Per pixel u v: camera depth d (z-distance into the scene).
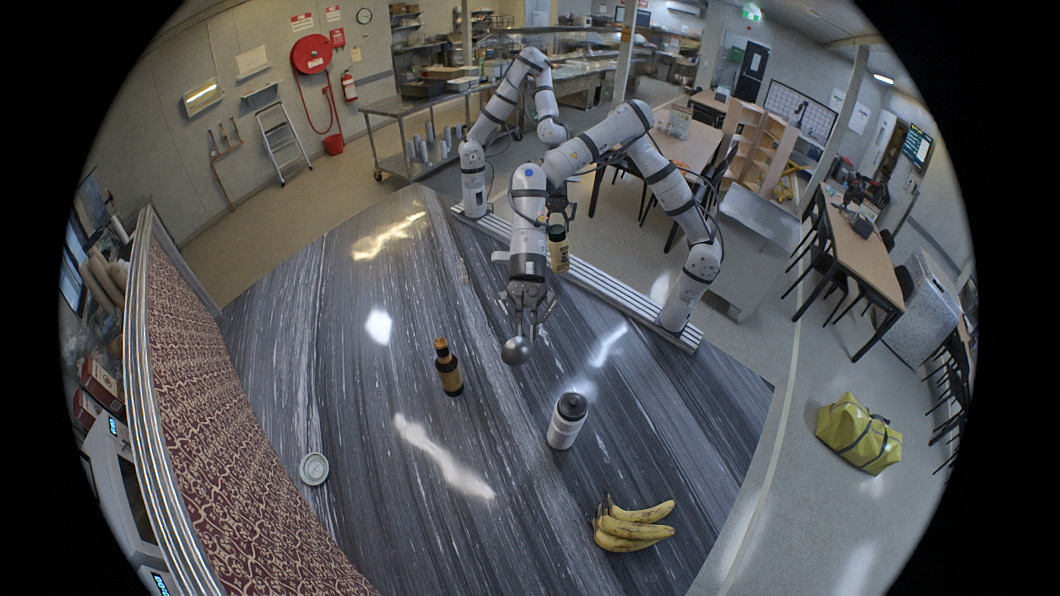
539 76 1.011
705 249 0.802
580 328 1.104
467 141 1.170
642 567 0.648
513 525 0.727
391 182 3.410
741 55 6.209
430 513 0.737
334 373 0.974
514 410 0.924
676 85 7.785
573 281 1.225
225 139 2.698
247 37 2.153
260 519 0.435
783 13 2.651
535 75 1.023
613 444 0.860
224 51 2.031
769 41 4.073
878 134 3.281
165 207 2.419
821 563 1.108
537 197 0.662
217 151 2.685
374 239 1.386
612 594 0.610
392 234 1.405
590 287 1.184
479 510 0.748
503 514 0.744
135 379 0.278
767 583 1.127
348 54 3.403
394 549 0.670
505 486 0.790
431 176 3.464
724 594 1.140
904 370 1.904
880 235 2.201
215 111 2.411
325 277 1.240
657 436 0.871
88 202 1.027
